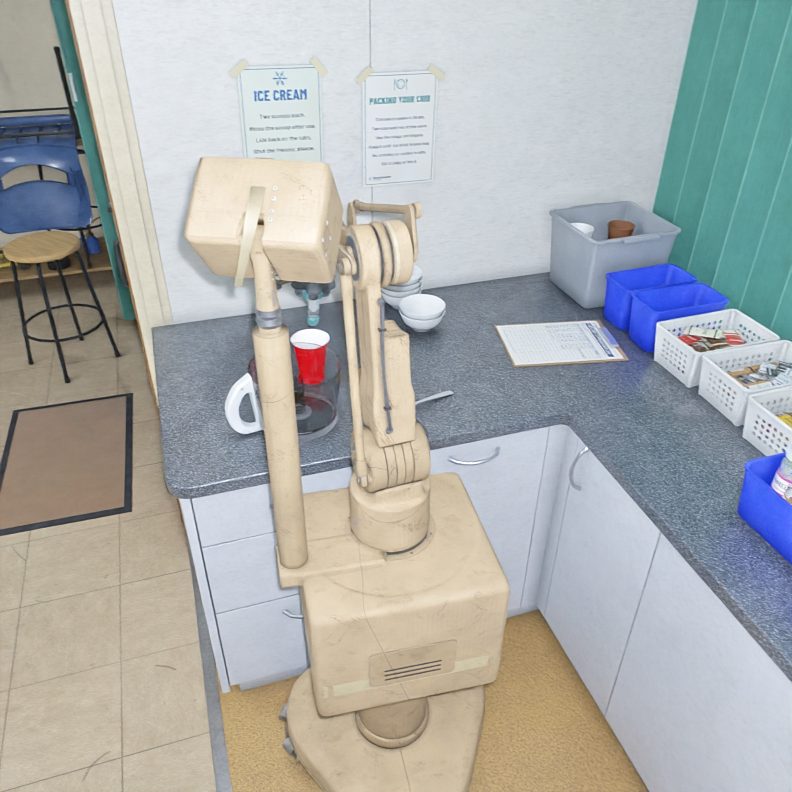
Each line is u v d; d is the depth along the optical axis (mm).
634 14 1989
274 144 1872
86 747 1885
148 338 2060
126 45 1651
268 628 1830
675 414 1709
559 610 1996
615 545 1649
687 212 2195
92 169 3262
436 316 1978
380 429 1203
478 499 1814
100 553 2446
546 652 2136
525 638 2176
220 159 943
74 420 3060
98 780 1815
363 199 2035
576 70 2025
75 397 3213
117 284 3586
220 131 1817
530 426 1698
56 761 1854
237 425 1599
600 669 1823
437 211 2128
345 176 1982
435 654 1312
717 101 2007
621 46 2028
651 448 1602
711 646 1373
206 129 1804
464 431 1648
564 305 2170
